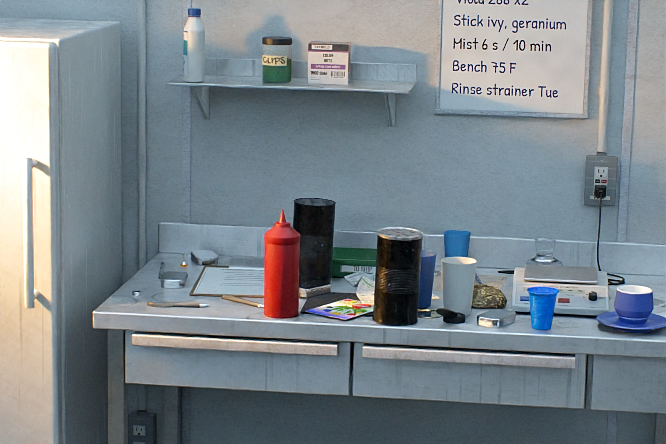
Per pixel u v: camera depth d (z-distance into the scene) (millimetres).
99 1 4373
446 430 4466
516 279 3992
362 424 4493
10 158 3808
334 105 4344
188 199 4437
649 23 4203
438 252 4354
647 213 4291
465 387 3780
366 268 4182
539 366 3714
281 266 3774
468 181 4335
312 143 4370
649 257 4286
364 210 4385
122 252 4491
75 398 4057
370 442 4499
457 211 4353
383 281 3742
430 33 4278
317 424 4509
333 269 4194
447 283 3825
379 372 3799
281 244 3763
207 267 4274
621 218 4299
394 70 4304
